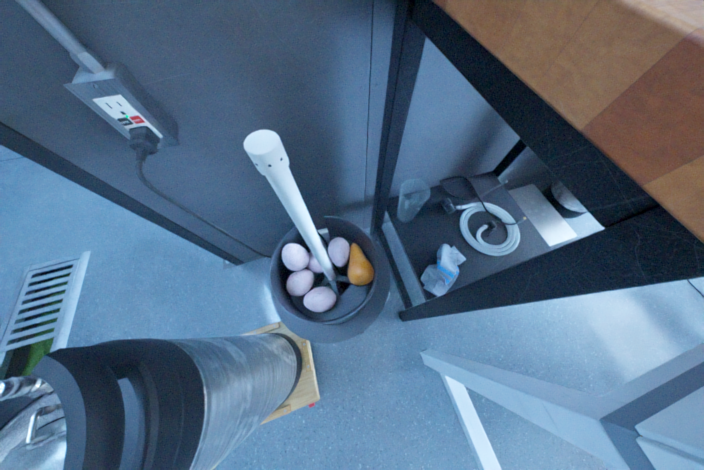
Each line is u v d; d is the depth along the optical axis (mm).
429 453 681
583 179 149
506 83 183
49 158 357
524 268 208
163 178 458
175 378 242
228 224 668
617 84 96
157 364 236
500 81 187
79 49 253
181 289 892
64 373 174
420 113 524
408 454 679
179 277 914
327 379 763
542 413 270
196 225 625
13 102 288
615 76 96
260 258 957
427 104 507
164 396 219
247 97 372
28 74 270
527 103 171
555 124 156
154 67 302
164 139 346
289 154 507
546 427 270
